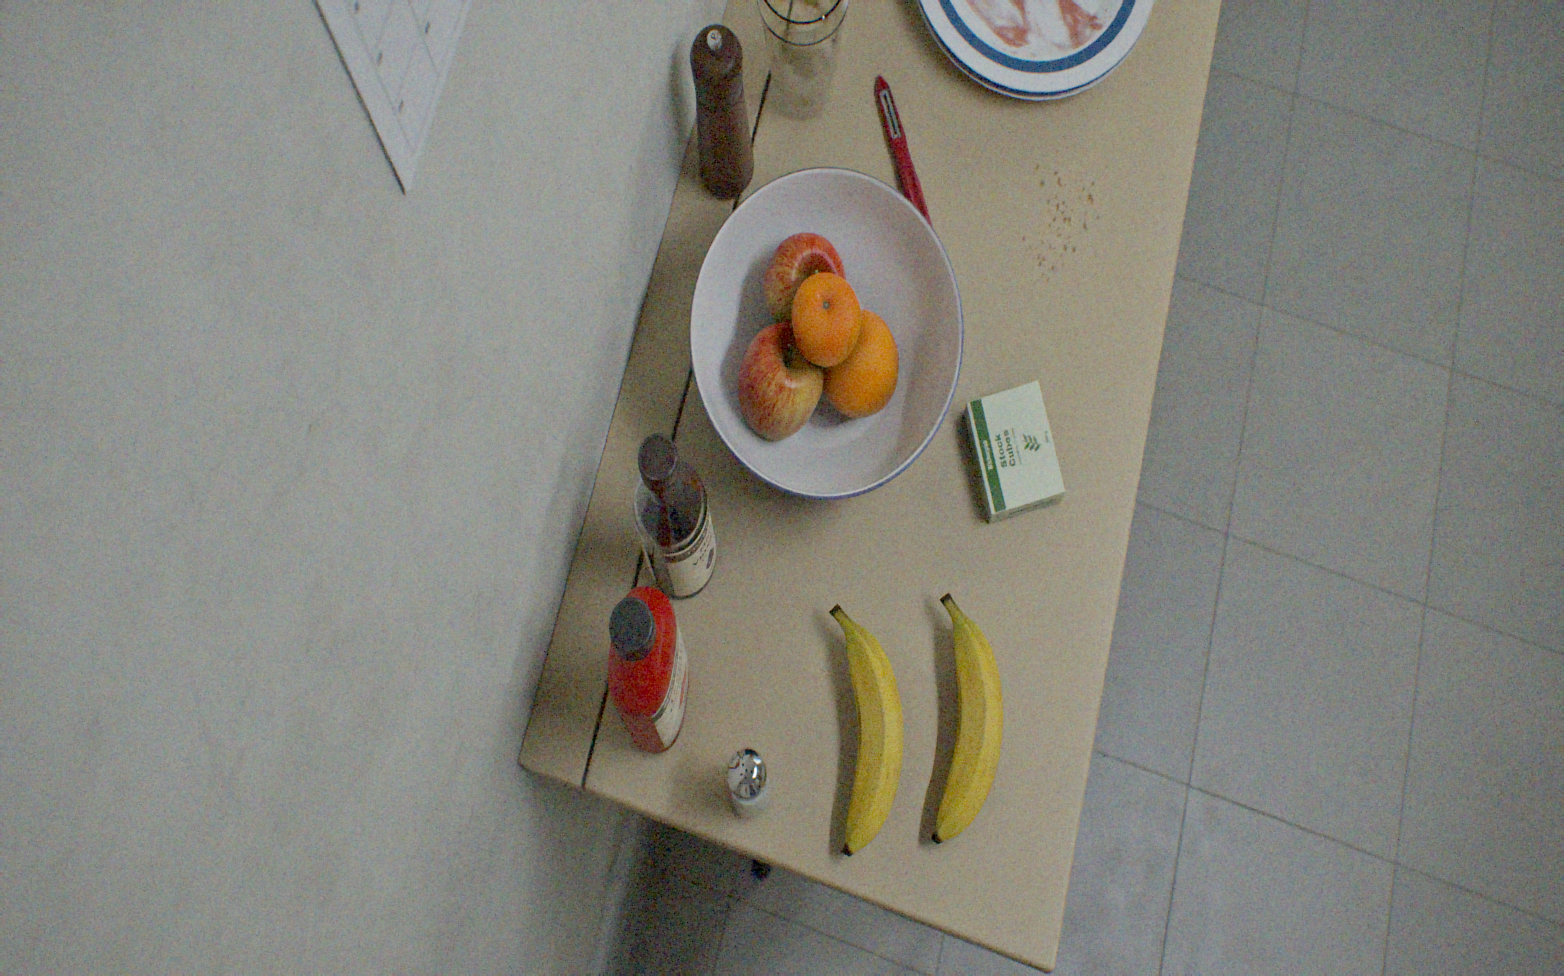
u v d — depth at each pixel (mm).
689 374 1295
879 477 1195
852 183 1242
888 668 1188
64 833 544
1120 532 1250
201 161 542
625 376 1288
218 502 609
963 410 1280
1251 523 2039
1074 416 1279
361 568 779
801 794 1190
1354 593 2012
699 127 1261
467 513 938
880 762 1160
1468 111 2215
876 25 1385
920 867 1174
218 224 563
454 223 810
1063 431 1275
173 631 594
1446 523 2040
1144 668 1984
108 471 524
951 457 1268
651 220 1272
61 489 498
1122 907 1899
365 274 707
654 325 1301
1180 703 1971
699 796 1189
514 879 1276
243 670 665
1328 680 1980
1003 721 1182
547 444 1091
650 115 1193
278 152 598
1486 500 2049
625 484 1261
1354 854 1917
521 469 1037
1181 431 2076
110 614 545
